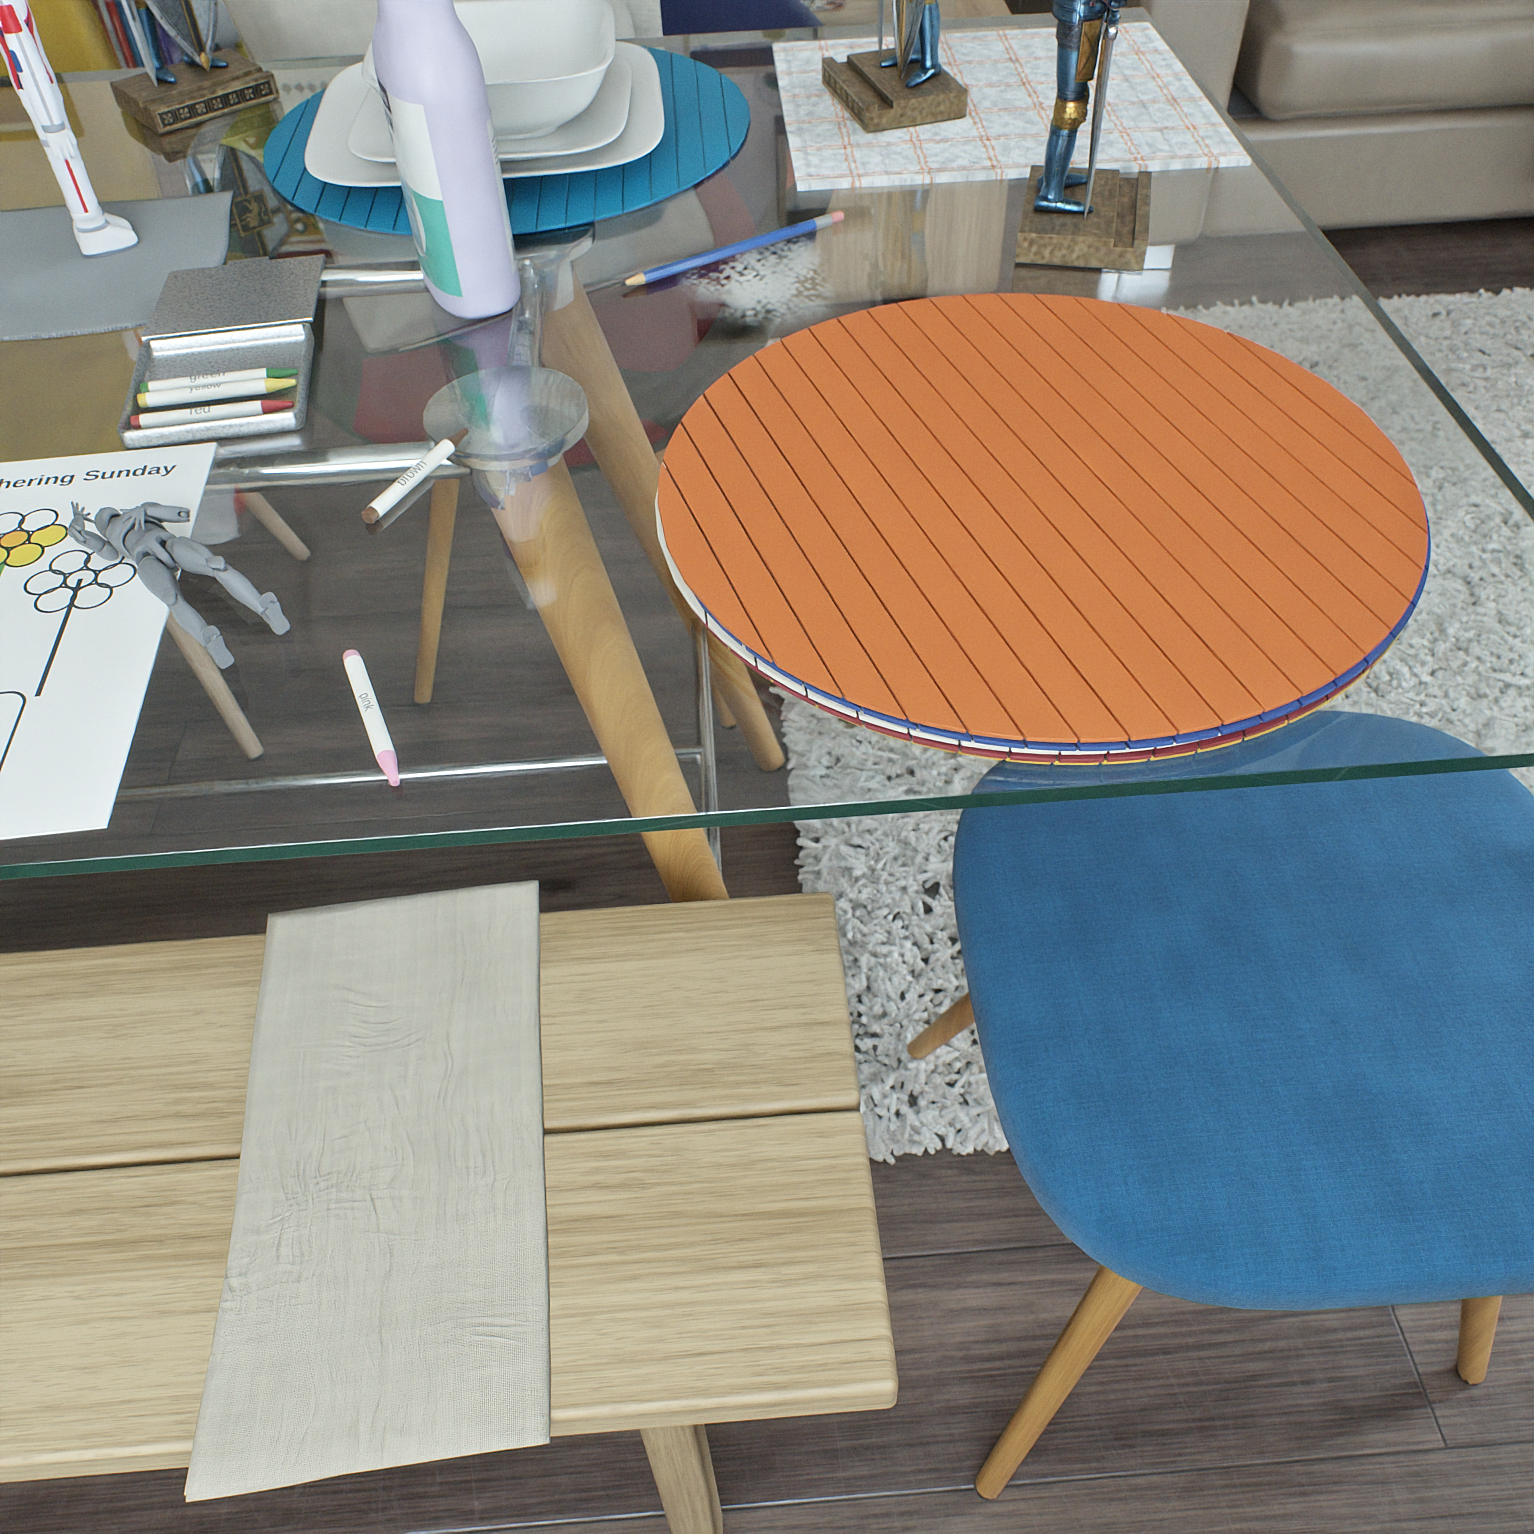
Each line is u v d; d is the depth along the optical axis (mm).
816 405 751
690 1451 812
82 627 663
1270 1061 797
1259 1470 1068
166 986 879
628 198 976
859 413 743
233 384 798
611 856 1529
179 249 948
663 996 861
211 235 961
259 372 807
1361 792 933
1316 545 649
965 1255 1196
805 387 764
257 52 1333
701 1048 833
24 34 830
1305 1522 1042
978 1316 1159
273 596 640
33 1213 773
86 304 896
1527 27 2158
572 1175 778
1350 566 638
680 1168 779
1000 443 719
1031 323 805
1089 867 896
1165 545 653
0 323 881
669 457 720
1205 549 650
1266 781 576
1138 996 830
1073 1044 811
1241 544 652
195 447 772
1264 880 884
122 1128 808
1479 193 2380
